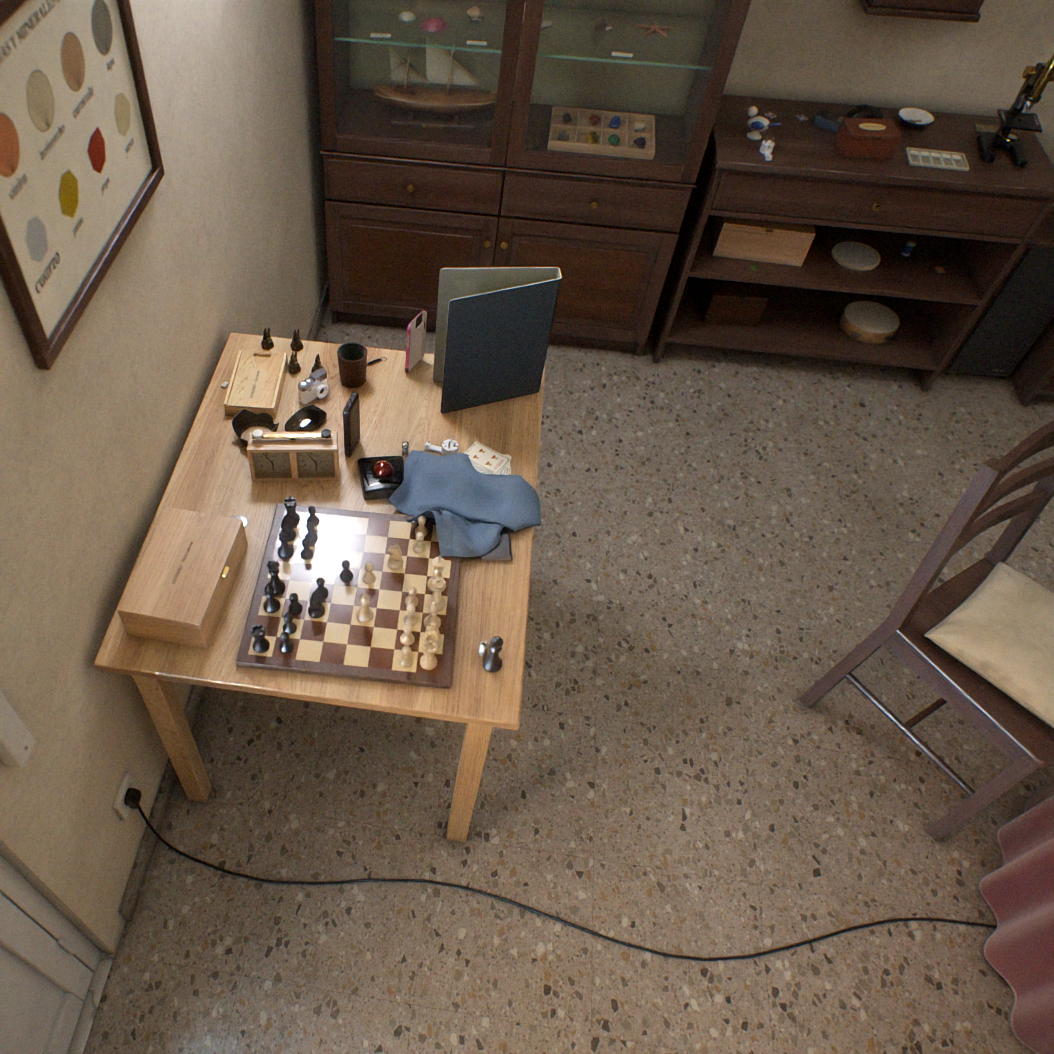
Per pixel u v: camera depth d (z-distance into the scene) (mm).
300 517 1832
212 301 2111
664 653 2540
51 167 1278
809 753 2356
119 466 1688
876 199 2696
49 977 1762
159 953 2033
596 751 2352
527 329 1924
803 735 2388
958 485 2954
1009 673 1912
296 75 2608
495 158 2788
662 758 2342
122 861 1997
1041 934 1854
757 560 2750
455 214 2963
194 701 2363
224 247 2148
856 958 2045
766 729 2398
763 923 2090
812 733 2392
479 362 1956
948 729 2404
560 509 2868
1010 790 2300
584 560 2742
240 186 2210
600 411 3150
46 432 1385
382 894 2120
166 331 1839
